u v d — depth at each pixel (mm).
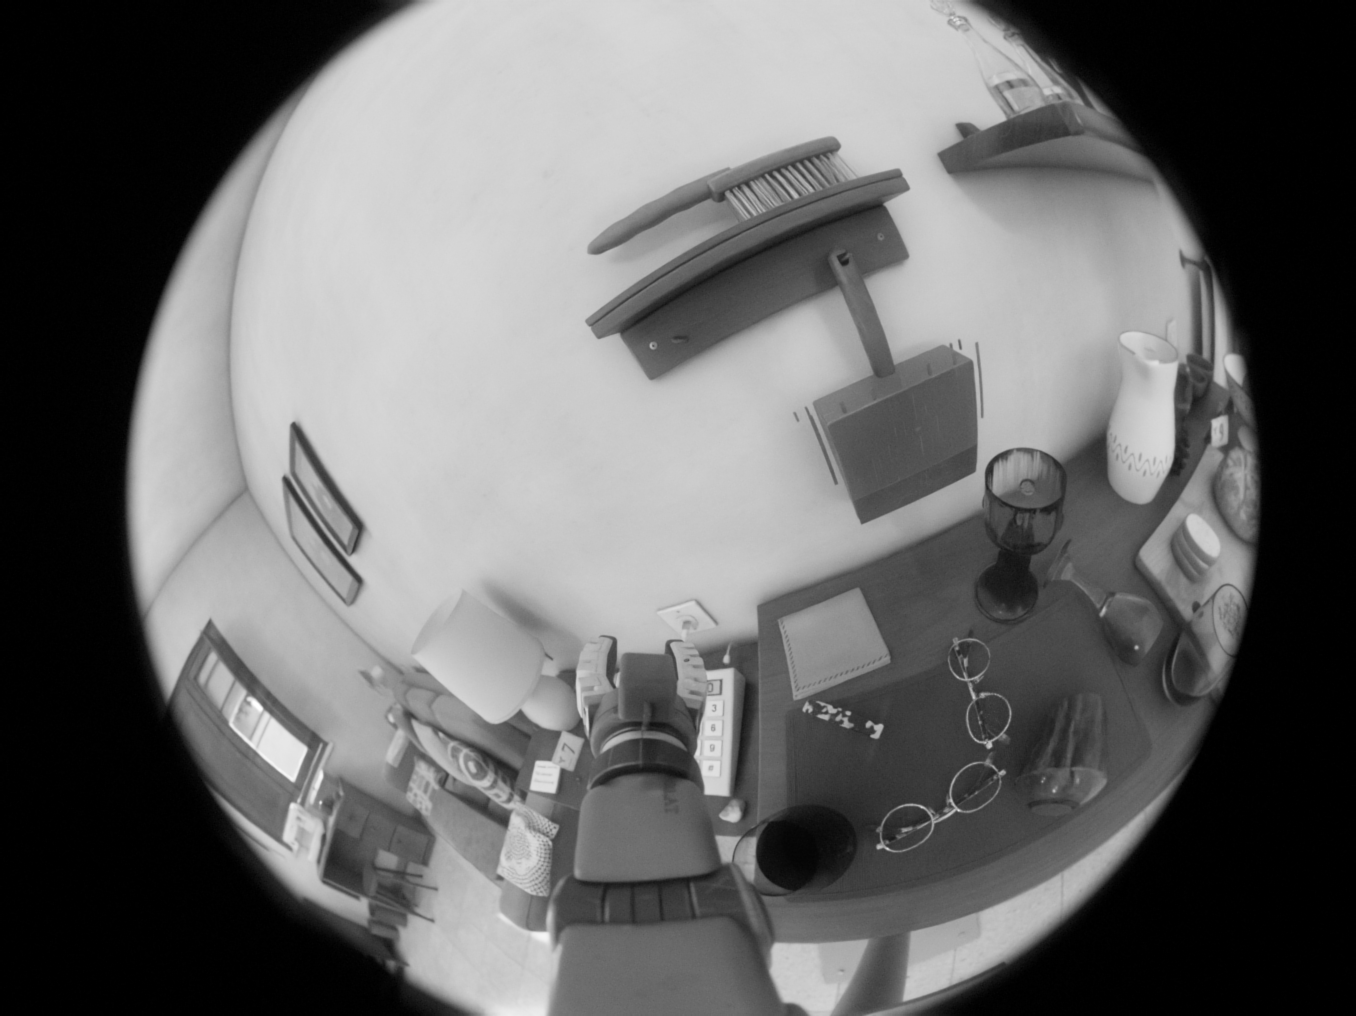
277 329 255
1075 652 143
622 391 339
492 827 529
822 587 445
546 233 243
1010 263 183
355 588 776
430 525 510
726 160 194
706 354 309
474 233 236
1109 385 199
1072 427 261
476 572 567
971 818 109
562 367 328
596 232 244
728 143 182
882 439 261
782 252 232
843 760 238
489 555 527
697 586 500
